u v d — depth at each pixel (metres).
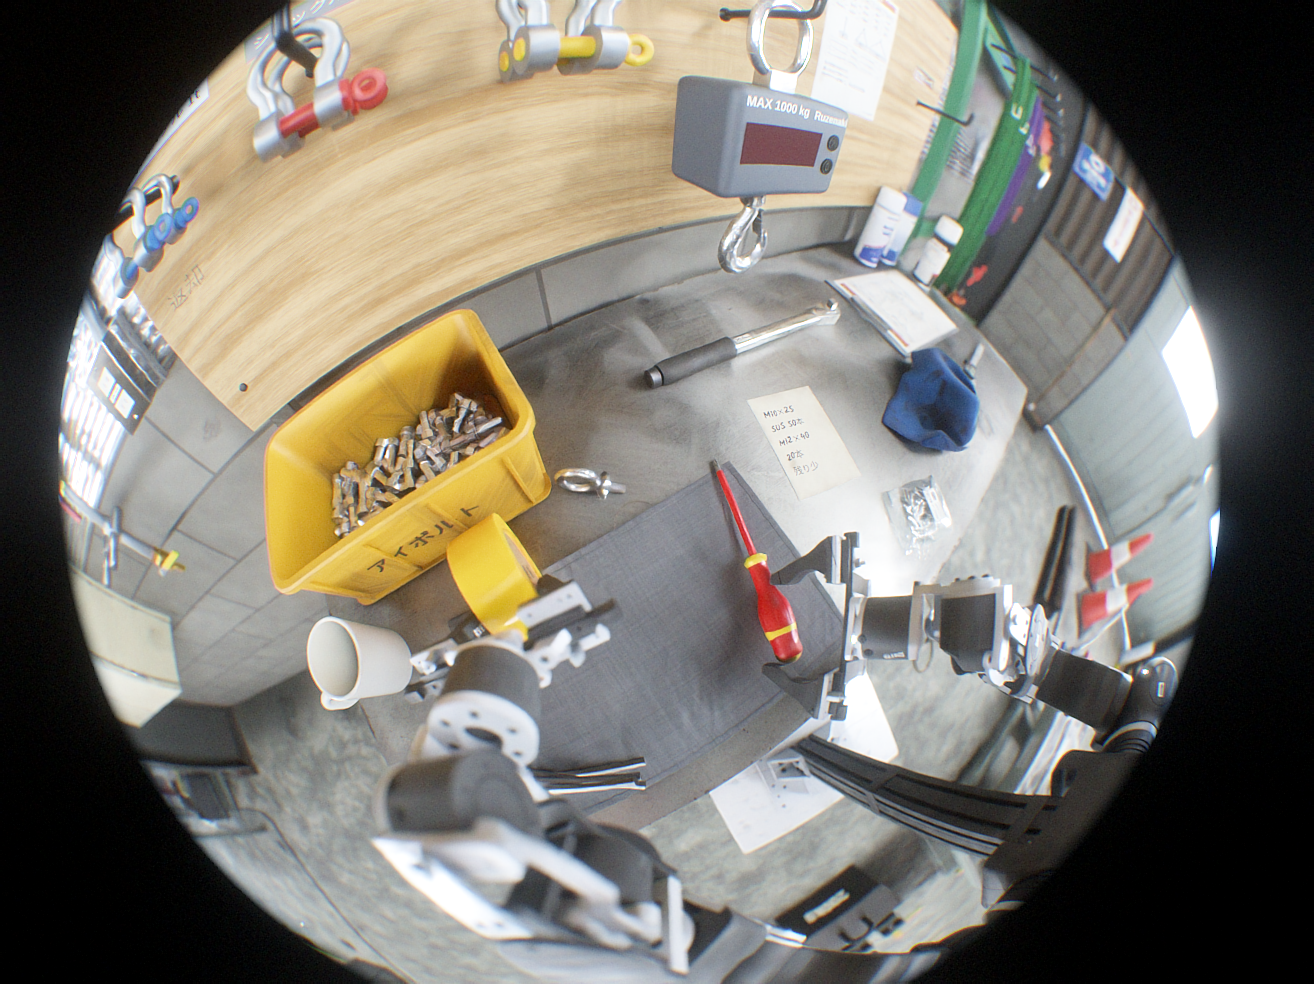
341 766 0.755
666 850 0.748
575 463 0.424
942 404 0.439
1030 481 1.420
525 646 0.198
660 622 0.344
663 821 0.811
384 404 0.360
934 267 0.615
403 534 0.279
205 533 0.306
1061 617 0.987
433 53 0.115
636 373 0.488
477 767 0.098
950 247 0.546
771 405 0.469
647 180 0.354
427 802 0.073
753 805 0.518
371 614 0.328
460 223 0.285
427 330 0.333
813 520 0.397
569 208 0.340
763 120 0.213
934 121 0.418
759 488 0.415
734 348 0.482
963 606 0.179
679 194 0.392
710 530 0.389
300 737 0.763
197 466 0.245
